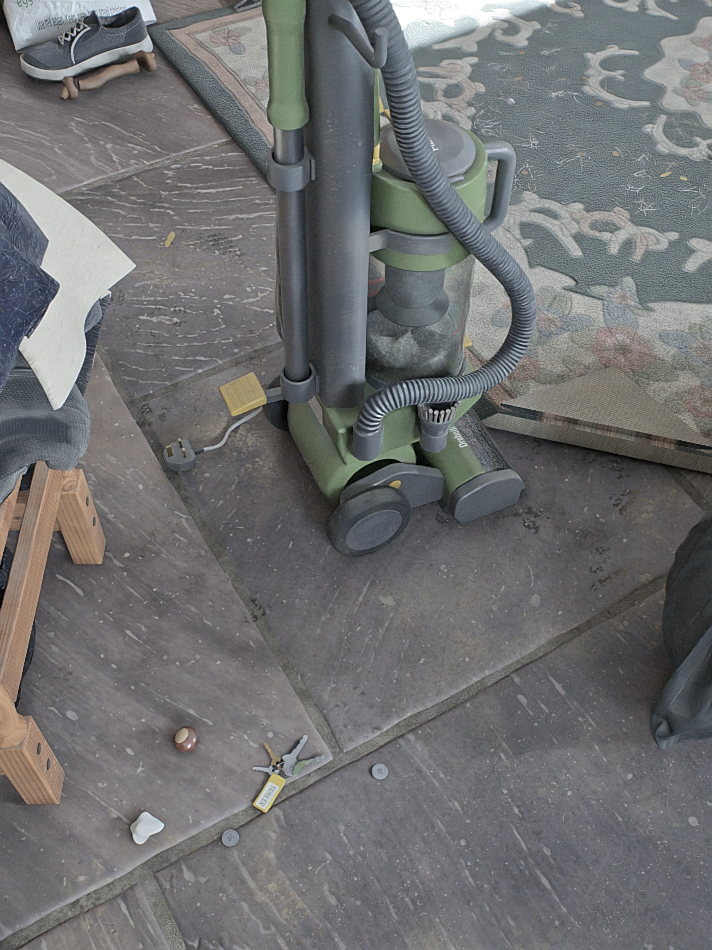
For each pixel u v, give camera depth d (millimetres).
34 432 1030
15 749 1157
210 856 1270
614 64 2365
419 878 1257
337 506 1525
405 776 1335
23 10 2334
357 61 1002
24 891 1239
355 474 1614
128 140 2178
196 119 2229
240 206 2047
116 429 1688
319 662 1434
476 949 1208
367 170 1101
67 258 1039
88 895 1241
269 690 1407
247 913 1229
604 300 1877
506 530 1575
